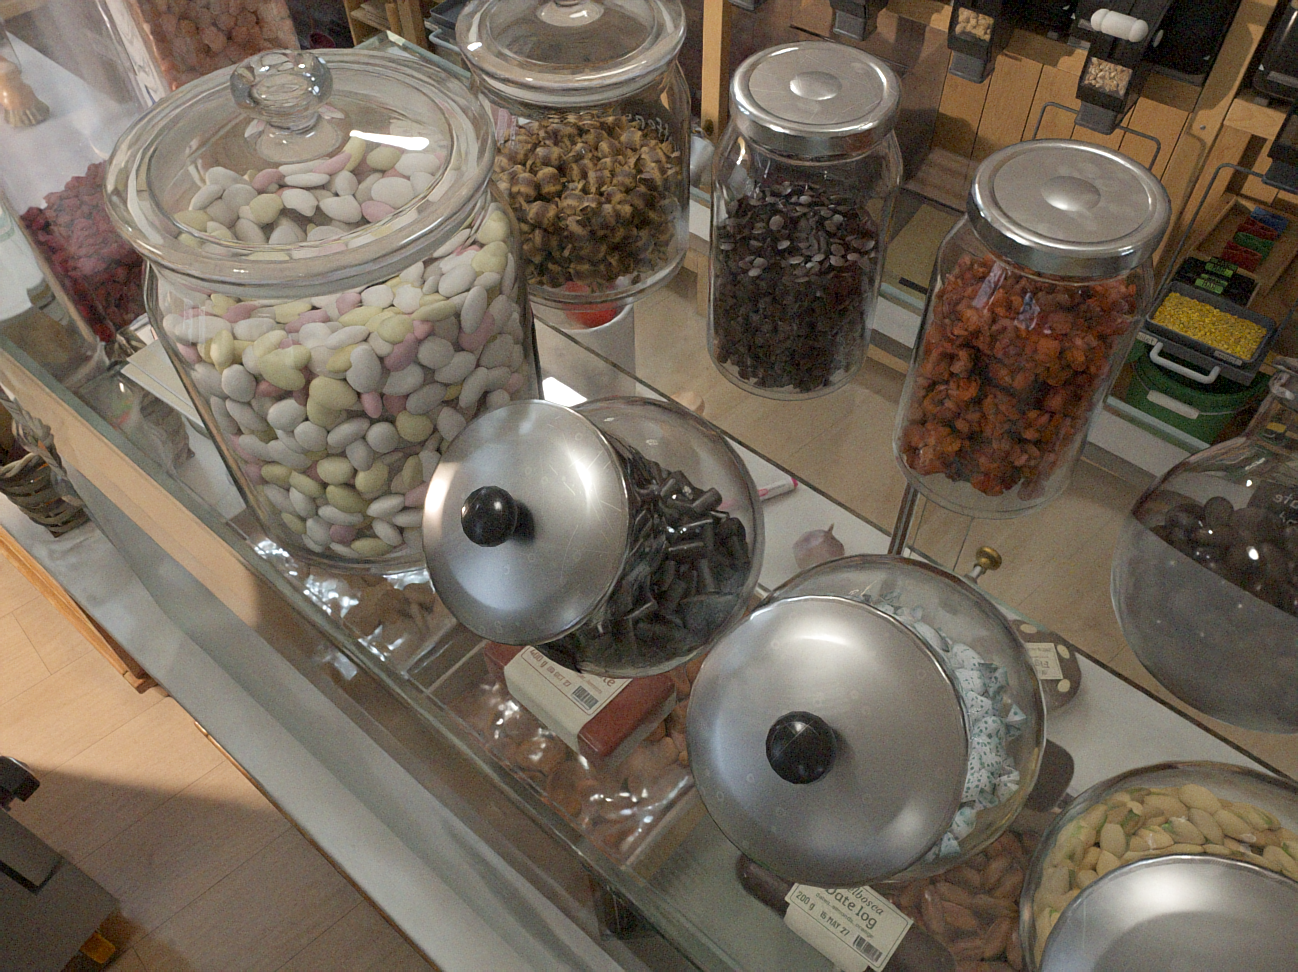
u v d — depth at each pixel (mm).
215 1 731
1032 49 1705
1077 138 2246
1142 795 469
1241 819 459
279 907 1784
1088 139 2233
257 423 534
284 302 528
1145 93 1641
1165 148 2147
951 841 467
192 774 1930
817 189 681
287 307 527
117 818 1882
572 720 690
